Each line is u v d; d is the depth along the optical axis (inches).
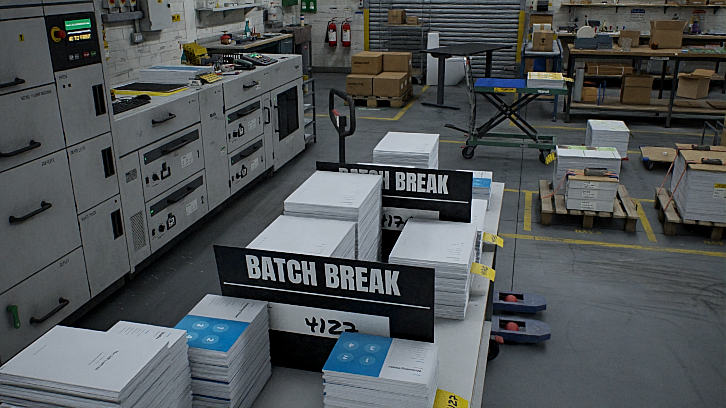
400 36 446.76
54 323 124.50
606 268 159.00
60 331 39.35
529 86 236.33
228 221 190.03
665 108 300.72
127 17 265.84
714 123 309.37
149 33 287.26
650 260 163.29
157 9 282.00
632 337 129.02
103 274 138.20
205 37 336.93
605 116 325.21
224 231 182.70
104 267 138.34
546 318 136.22
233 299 57.03
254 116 210.12
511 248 170.71
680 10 399.97
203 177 179.60
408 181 77.07
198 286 150.73
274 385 57.45
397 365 50.75
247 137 206.11
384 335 55.13
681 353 123.56
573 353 123.70
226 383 49.94
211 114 181.18
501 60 435.42
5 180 109.80
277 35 374.13
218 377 49.85
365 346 53.35
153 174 154.92
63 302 125.43
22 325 116.33
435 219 78.32
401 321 53.92
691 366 119.49
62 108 121.90
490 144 247.24
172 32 305.50
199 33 330.47
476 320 68.00
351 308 54.62
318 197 69.70
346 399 50.69
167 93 169.64
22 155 113.08
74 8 122.91
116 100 160.95
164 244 162.48
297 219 67.31
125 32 270.23
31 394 35.23
